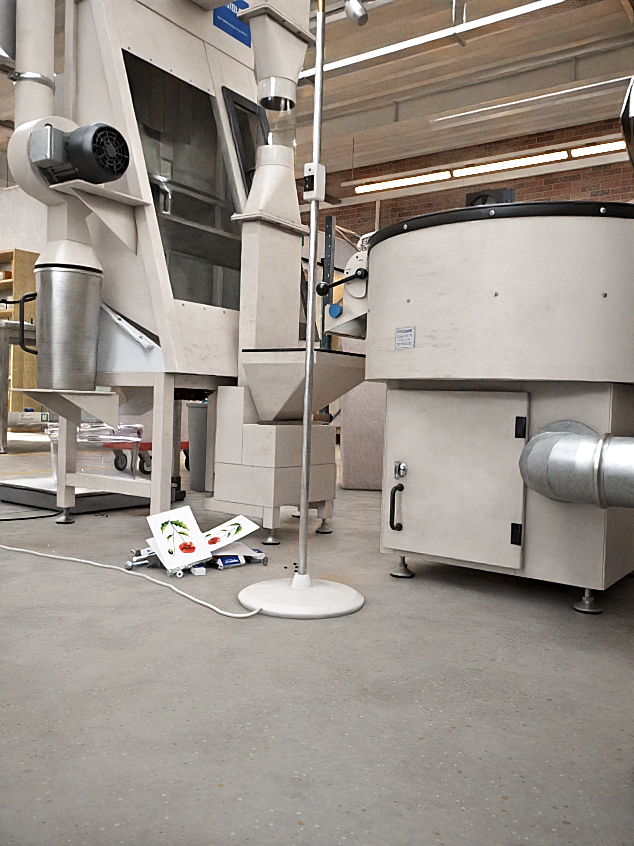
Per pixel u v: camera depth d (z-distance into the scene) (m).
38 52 2.049
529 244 1.403
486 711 0.976
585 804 0.757
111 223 2.015
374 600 1.508
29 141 1.906
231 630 1.279
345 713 0.954
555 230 1.392
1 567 1.686
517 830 0.705
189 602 1.446
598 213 1.382
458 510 1.589
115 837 0.672
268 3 2.084
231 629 1.285
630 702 1.027
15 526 2.208
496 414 1.539
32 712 0.927
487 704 1.000
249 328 2.150
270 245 2.175
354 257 1.924
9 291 8.009
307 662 1.135
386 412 1.715
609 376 1.398
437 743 0.879
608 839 0.697
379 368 1.648
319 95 1.450
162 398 2.016
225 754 0.833
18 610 1.358
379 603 1.486
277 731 0.895
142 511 2.569
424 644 1.241
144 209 2.051
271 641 1.228
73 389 2.013
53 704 0.953
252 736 0.880
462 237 1.458
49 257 1.992
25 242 7.865
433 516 1.624
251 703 0.975
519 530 1.502
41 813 0.707
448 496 1.603
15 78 2.051
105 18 2.146
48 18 2.066
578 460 1.247
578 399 1.460
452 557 1.597
